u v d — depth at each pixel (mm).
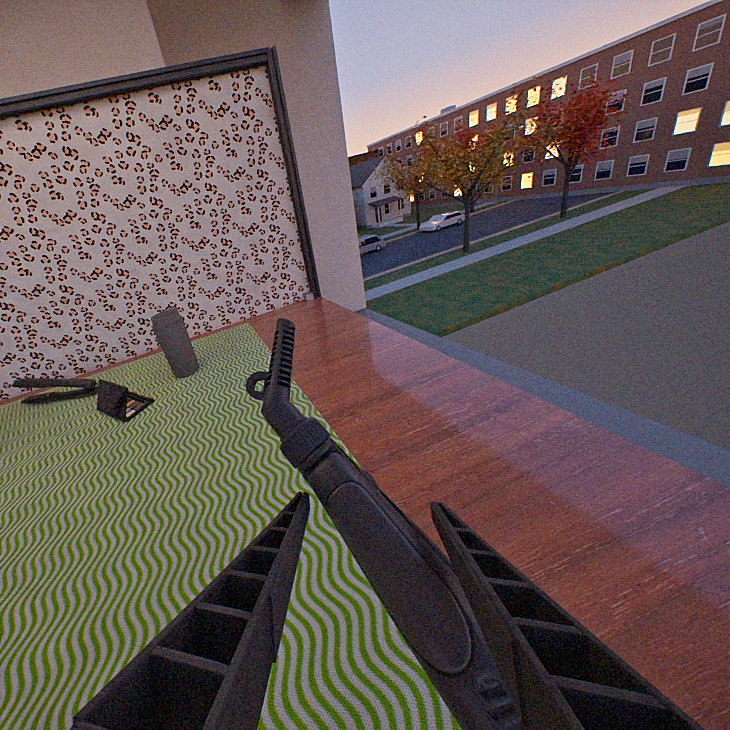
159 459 535
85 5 812
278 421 149
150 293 985
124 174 863
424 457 409
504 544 299
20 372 960
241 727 55
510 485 349
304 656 262
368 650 256
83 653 304
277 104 880
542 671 52
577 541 287
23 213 832
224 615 69
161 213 919
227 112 880
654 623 231
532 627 62
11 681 298
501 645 64
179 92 836
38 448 664
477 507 336
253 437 526
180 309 1026
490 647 71
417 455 414
